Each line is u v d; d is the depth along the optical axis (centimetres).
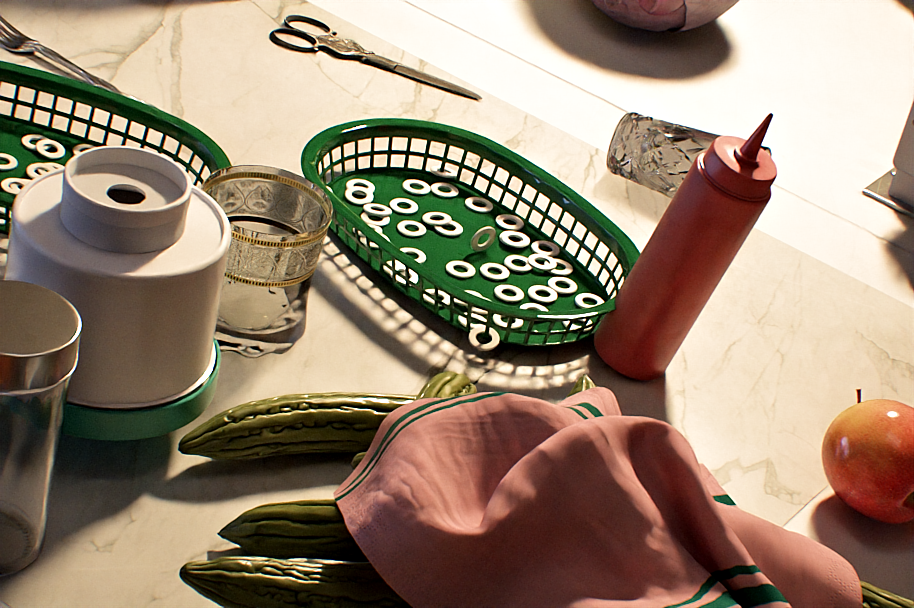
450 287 161.1
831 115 203.1
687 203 156.5
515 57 199.9
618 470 137.5
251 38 193.1
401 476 134.7
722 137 156.8
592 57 202.8
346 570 135.8
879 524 156.4
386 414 149.7
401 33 199.3
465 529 132.8
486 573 136.2
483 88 194.3
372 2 202.8
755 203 155.4
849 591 144.0
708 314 173.0
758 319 173.9
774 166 156.6
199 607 136.4
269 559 134.6
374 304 165.3
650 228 181.4
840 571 144.9
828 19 218.7
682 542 141.5
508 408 138.8
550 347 165.4
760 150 157.4
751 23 214.7
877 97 207.7
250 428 145.5
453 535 132.2
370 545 132.8
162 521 141.8
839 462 153.8
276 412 146.8
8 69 174.0
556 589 136.4
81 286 137.3
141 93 182.3
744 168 154.9
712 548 138.6
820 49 213.2
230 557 133.5
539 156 186.9
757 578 137.1
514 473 135.1
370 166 179.4
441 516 133.2
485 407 139.0
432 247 171.9
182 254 140.2
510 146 187.3
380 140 183.9
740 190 154.8
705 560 141.2
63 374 129.0
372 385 157.4
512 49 201.0
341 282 166.7
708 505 138.8
